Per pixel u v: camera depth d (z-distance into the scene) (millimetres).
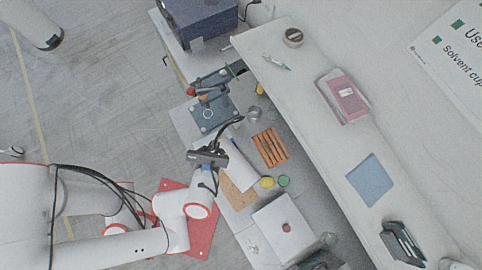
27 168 362
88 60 2157
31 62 2153
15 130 1931
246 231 940
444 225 634
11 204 332
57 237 1673
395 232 592
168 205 630
